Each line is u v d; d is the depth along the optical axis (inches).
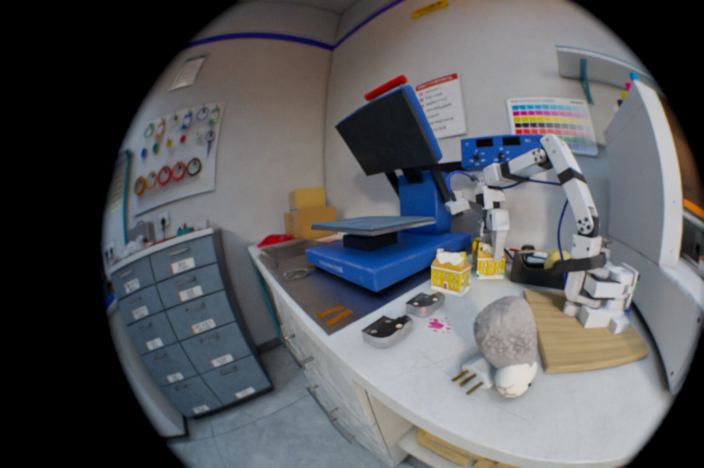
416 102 13.03
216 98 17.44
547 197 18.90
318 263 17.19
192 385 12.18
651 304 3.74
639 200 5.64
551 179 17.90
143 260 7.25
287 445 16.86
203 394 13.66
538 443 2.53
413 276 15.83
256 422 19.00
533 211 20.59
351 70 33.45
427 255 16.22
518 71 14.62
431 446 12.15
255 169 33.84
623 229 8.86
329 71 39.17
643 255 5.51
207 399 14.02
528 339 4.39
